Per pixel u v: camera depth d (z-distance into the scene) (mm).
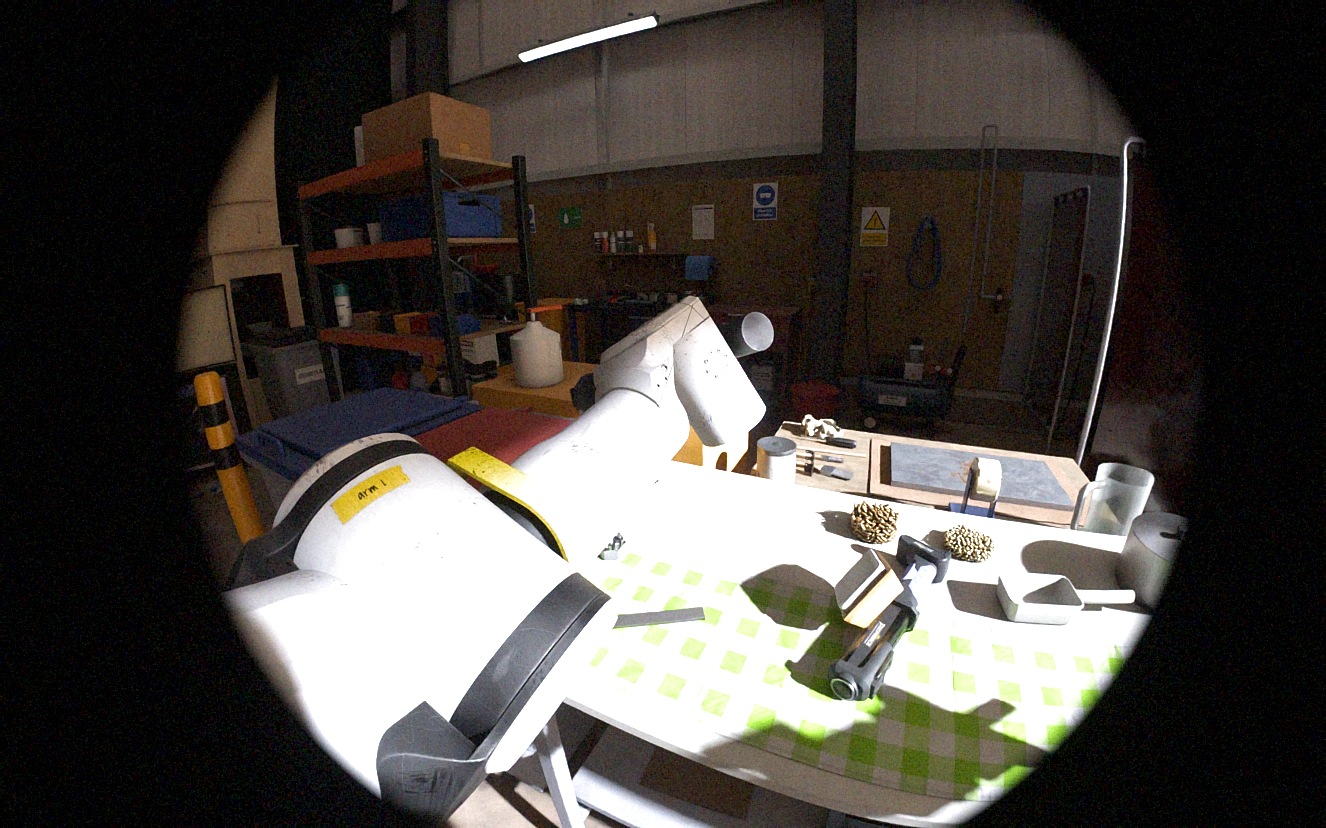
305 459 989
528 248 1850
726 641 632
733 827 752
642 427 277
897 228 3389
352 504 152
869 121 3439
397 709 117
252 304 3573
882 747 464
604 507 236
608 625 163
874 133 3450
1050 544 805
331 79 3913
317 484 153
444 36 4622
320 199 4073
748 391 373
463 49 4816
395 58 5291
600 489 236
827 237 3215
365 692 111
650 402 292
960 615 656
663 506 990
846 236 3559
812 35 3415
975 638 607
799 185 3599
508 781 1069
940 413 3168
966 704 505
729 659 601
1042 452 2987
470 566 151
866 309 3394
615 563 804
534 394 1469
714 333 364
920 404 3254
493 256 5130
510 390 1516
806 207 3624
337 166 4204
